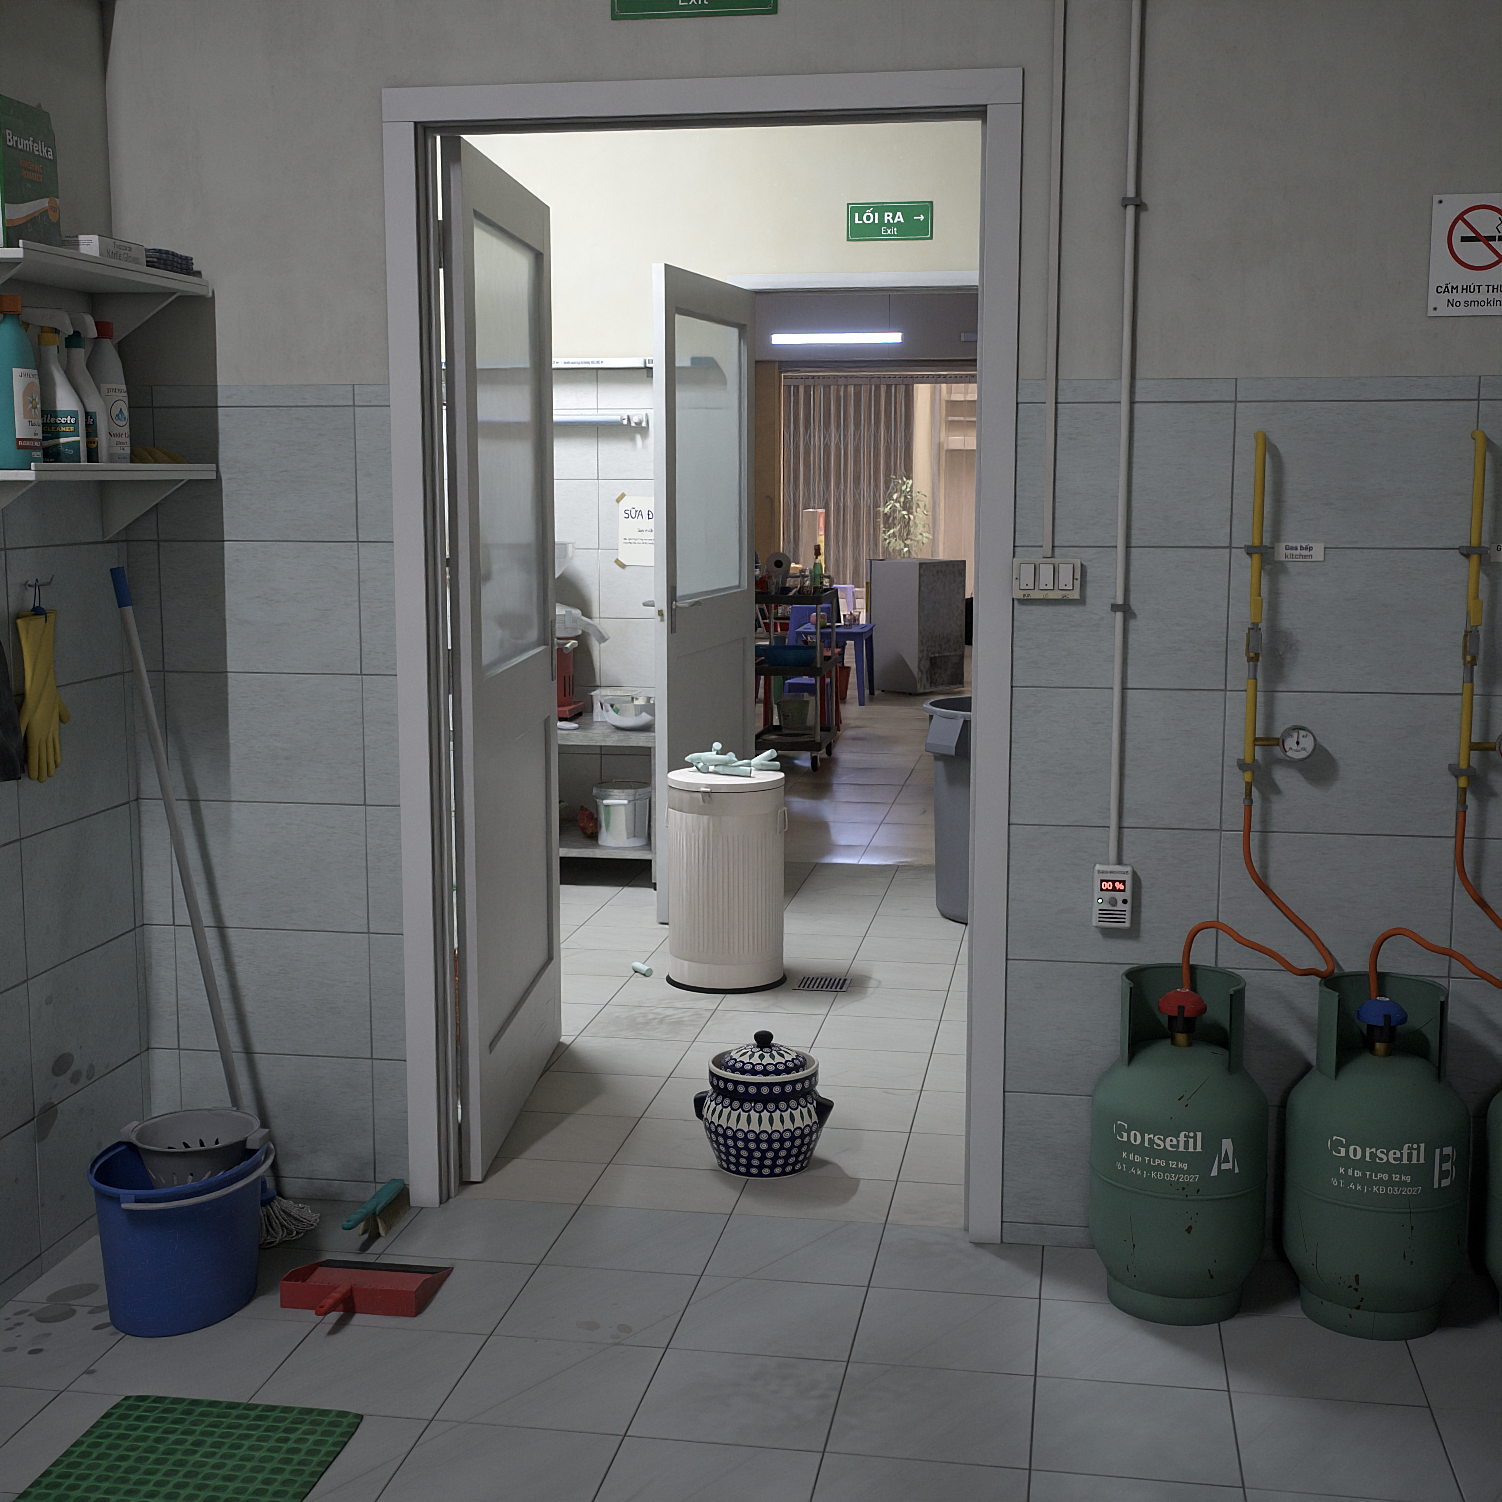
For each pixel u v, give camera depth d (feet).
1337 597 11.387
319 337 12.179
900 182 22.641
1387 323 11.138
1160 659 11.601
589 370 23.538
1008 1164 12.176
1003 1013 12.023
